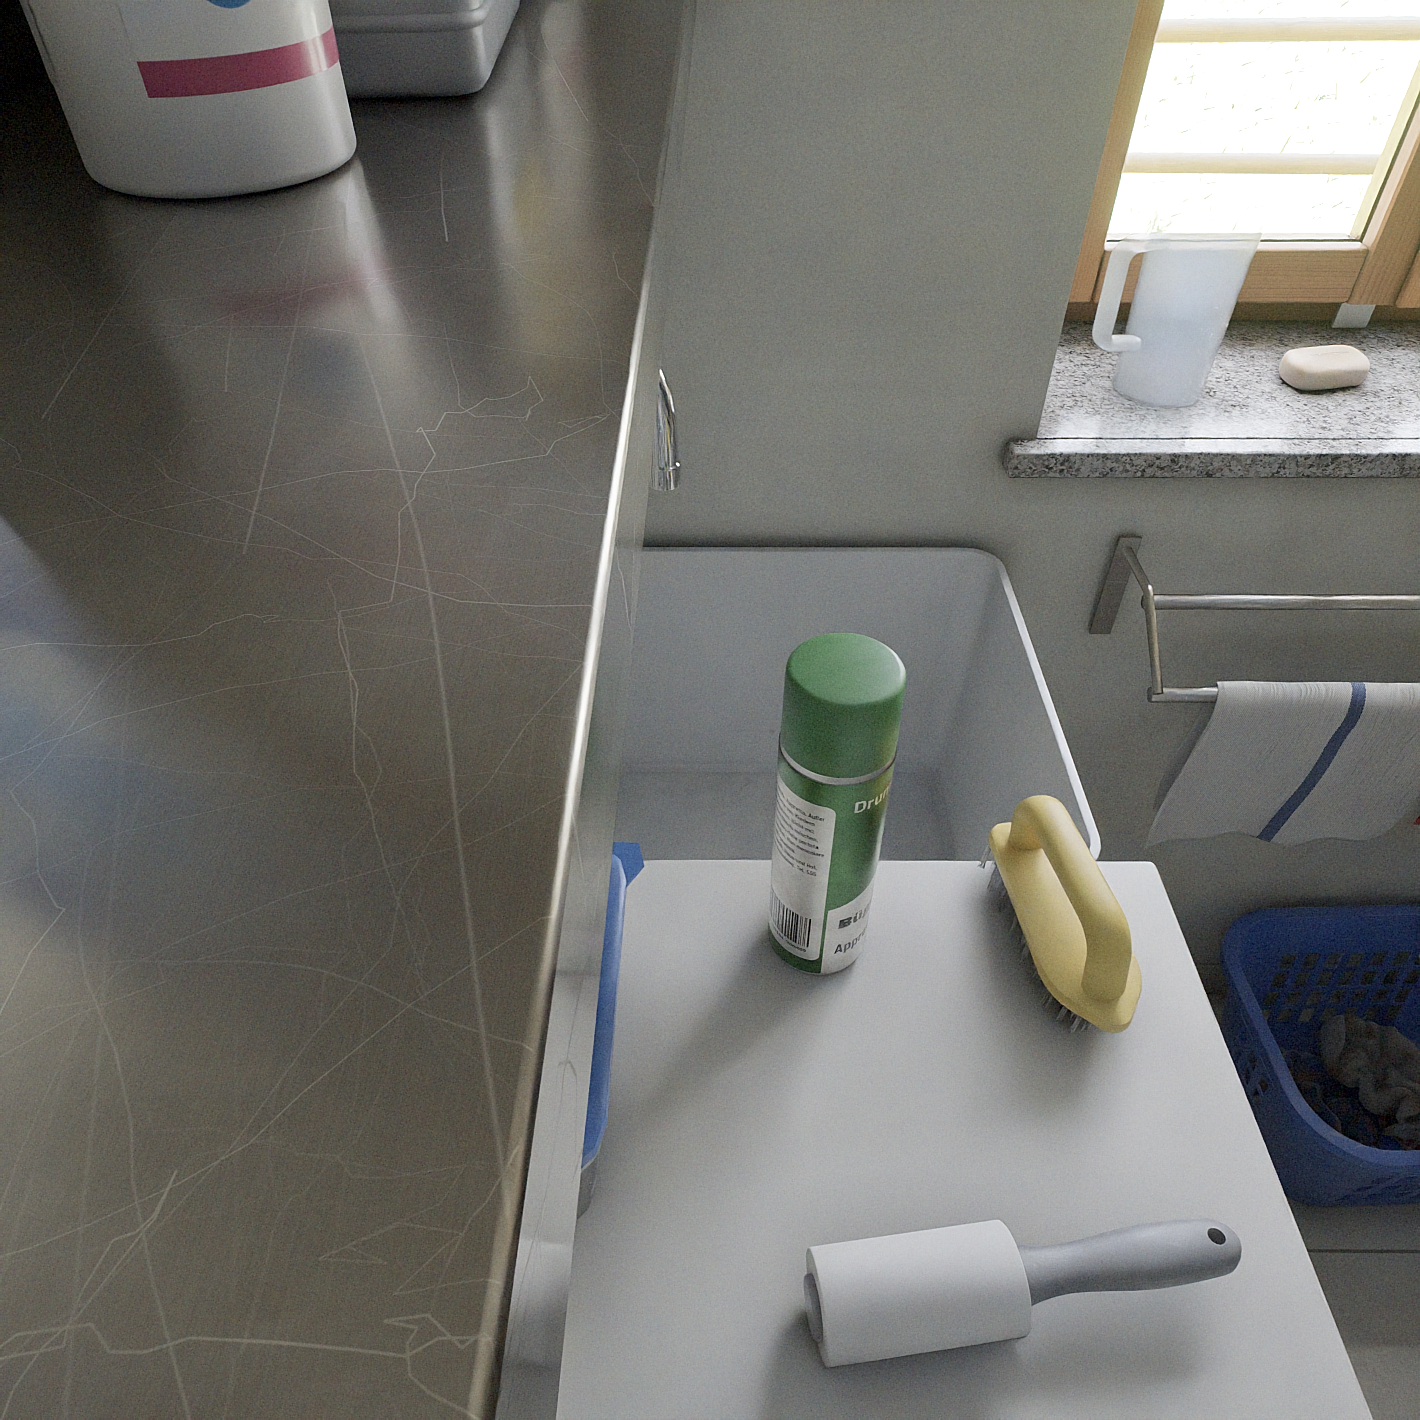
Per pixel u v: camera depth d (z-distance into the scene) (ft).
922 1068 2.053
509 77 1.344
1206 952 5.283
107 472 0.602
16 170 1.047
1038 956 2.111
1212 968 5.347
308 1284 0.281
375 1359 0.268
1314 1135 4.088
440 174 1.031
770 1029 2.117
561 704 0.453
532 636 0.488
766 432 3.309
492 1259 0.286
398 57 1.215
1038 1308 1.734
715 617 3.715
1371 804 3.653
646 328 0.797
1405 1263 4.524
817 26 2.555
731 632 3.757
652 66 1.389
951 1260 1.634
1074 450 3.252
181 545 0.545
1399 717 3.350
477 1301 0.278
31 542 0.548
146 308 0.782
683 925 2.306
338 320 0.764
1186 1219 1.744
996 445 3.334
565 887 0.387
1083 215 2.853
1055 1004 2.157
